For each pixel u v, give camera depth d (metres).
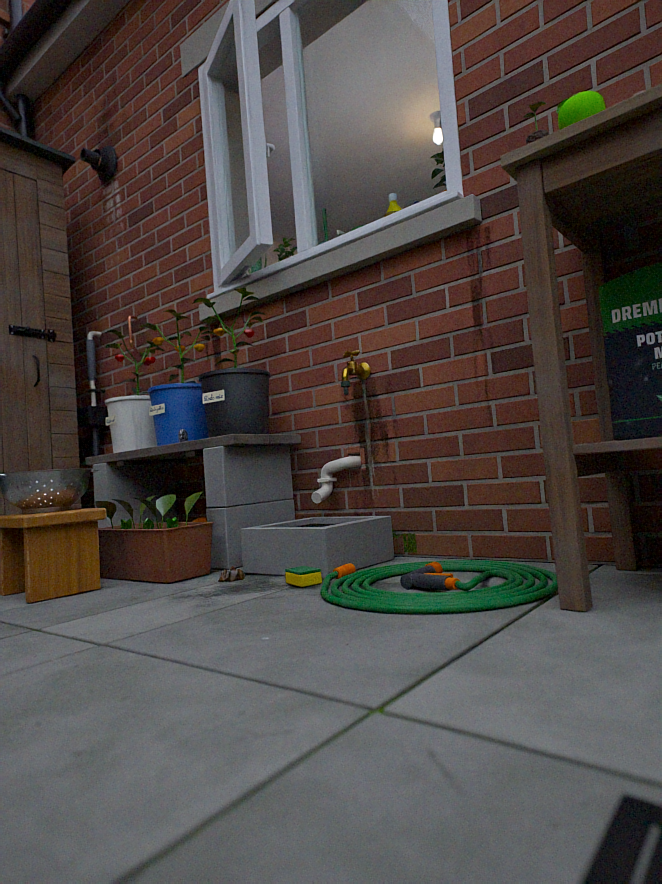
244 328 2.088
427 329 1.757
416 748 0.567
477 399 1.652
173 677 0.834
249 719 0.666
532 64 1.563
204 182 2.454
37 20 2.962
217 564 1.843
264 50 2.415
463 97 1.689
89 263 3.064
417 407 1.779
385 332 1.855
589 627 0.923
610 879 0.375
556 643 0.855
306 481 2.074
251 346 2.264
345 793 0.498
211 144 2.370
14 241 2.646
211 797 0.510
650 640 0.842
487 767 0.523
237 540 1.848
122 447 2.322
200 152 2.465
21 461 2.565
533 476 1.552
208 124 2.393
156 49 2.670
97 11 2.853
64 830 0.483
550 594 1.149
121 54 2.851
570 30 1.500
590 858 0.401
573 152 1.034
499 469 1.612
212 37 2.405
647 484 1.377
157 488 2.462
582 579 1.014
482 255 1.645
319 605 1.216
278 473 2.028
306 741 0.599
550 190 1.059
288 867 0.413
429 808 0.468
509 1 1.603
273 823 0.465
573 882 0.380
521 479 1.573
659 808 0.444
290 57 2.136
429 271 1.754
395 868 0.403
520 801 0.469
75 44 3.044
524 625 0.958
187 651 0.958
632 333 1.200
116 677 0.857
